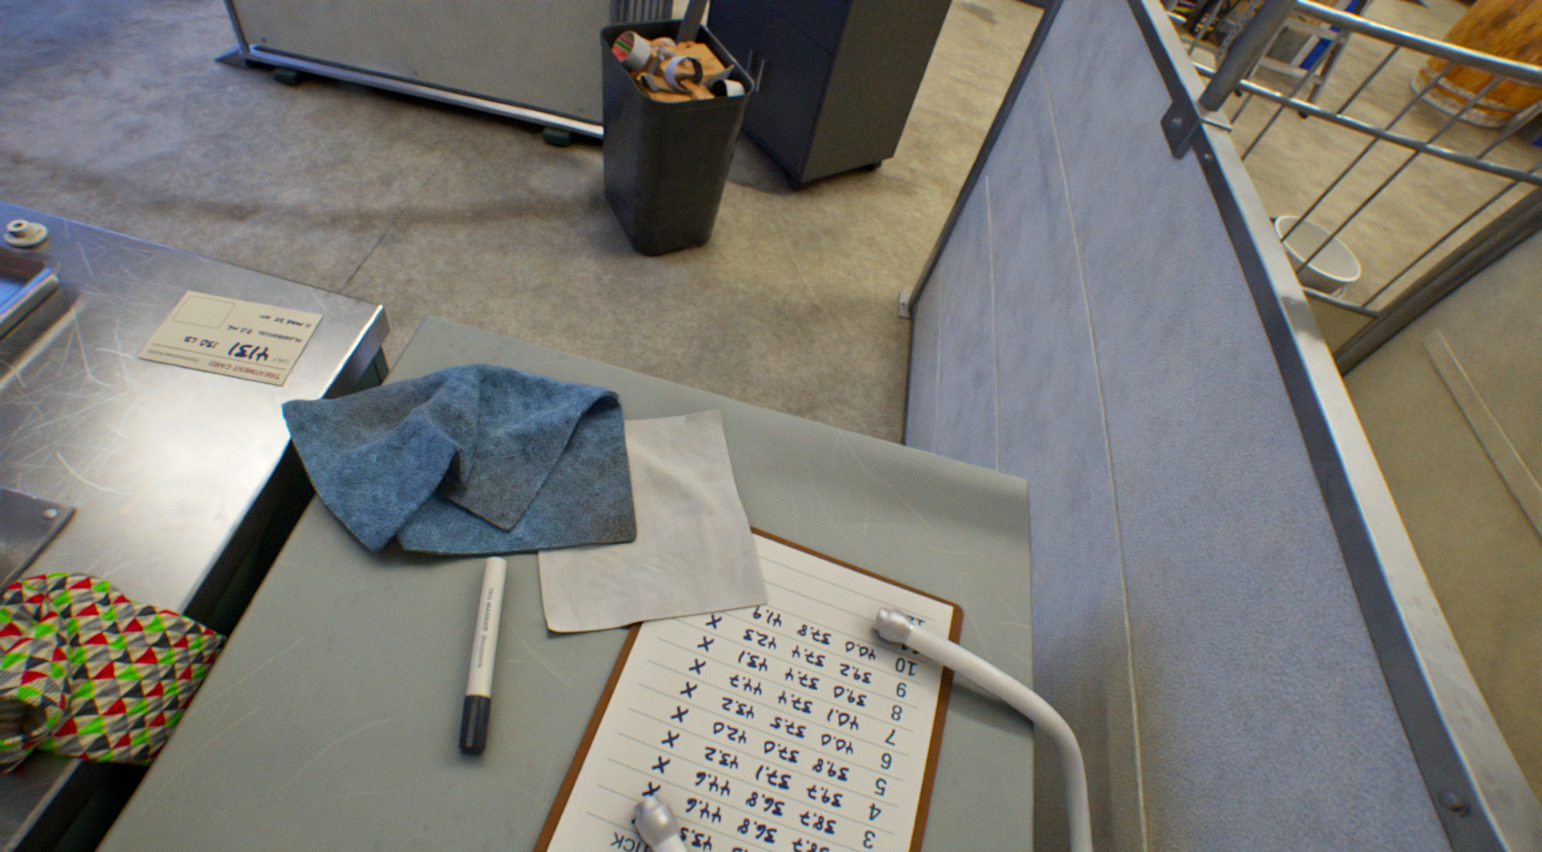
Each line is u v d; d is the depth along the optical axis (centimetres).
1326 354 52.0
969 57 314.8
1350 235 289.9
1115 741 61.4
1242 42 69.0
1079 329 92.9
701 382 176.5
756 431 61.4
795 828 43.2
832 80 193.4
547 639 48.1
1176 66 81.5
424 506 50.9
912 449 63.2
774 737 46.5
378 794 40.5
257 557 51.6
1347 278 177.7
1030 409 103.8
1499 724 128.4
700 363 179.9
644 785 43.3
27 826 35.1
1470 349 151.4
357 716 42.8
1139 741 58.7
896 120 223.8
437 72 211.9
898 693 49.6
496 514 51.9
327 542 49.0
